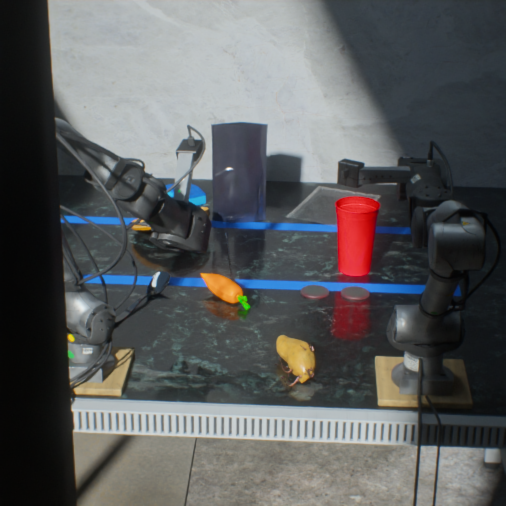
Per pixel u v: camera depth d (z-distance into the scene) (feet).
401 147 9.636
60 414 0.496
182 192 7.042
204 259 8.315
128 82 9.555
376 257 8.377
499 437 6.374
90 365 6.569
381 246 8.560
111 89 9.587
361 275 8.084
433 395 6.533
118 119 9.683
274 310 7.580
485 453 10.541
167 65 9.481
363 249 7.994
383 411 6.463
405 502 10.103
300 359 6.709
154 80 9.536
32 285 0.450
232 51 9.405
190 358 6.980
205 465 10.590
